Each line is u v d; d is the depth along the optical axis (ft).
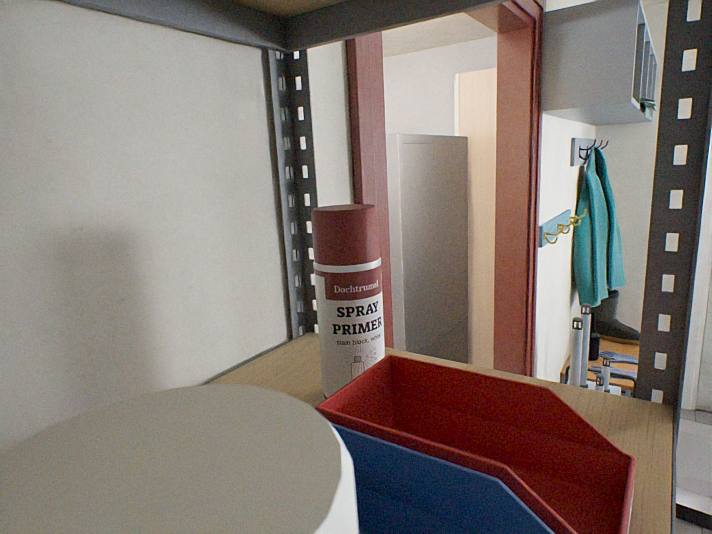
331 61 2.290
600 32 5.010
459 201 8.679
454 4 1.525
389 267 2.929
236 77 1.814
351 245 1.368
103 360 1.467
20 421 1.288
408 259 7.156
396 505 0.932
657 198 1.356
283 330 2.154
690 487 7.338
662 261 1.382
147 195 1.546
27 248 1.269
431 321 8.046
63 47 1.303
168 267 1.632
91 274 1.415
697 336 9.274
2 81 1.193
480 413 1.208
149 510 0.206
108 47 1.404
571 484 1.108
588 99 5.203
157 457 0.245
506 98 5.440
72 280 1.371
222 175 1.795
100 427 0.277
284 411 0.284
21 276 1.262
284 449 0.245
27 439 0.268
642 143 9.149
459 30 9.661
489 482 0.800
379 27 1.689
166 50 1.561
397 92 11.834
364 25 1.721
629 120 8.215
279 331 2.132
